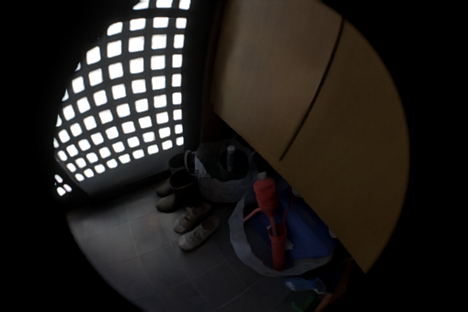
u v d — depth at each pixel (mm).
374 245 98
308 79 172
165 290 285
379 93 78
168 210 564
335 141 171
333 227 219
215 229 576
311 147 216
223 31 275
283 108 241
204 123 586
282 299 315
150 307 183
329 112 164
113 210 466
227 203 700
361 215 139
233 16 217
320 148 200
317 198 229
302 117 212
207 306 272
